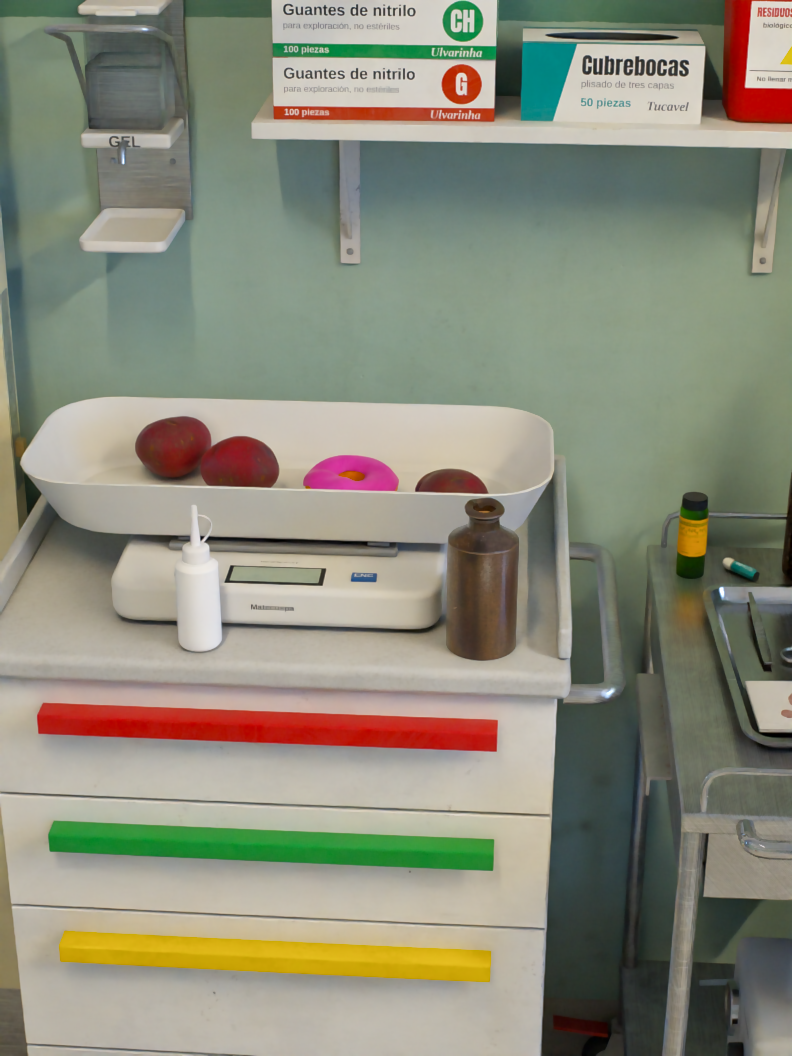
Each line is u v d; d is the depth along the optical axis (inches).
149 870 76.05
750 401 86.75
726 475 88.39
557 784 96.27
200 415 82.21
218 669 71.23
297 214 84.56
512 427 80.96
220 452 77.53
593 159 82.52
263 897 76.19
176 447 79.16
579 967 101.09
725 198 82.83
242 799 74.25
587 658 93.07
